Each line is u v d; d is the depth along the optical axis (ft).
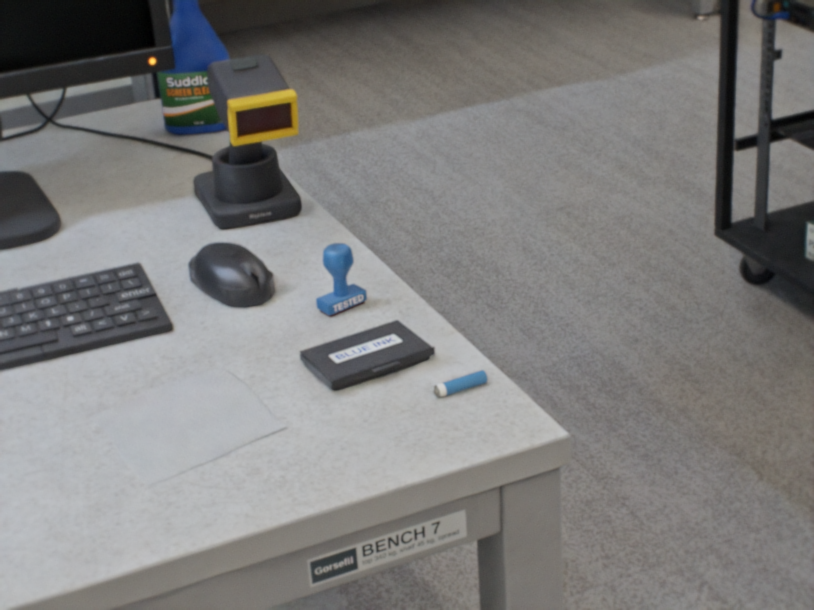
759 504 8.133
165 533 3.553
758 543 7.838
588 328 9.930
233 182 5.005
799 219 10.227
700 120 12.994
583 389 9.269
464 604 7.553
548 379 9.397
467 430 3.864
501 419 3.899
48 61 4.885
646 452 8.631
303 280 4.659
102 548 3.516
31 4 4.810
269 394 4.077
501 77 14.232
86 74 4.927
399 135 13.103
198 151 5.603
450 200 11.844
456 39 15.291
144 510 3.640
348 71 14.638
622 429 8.854
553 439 3.807
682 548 7.840
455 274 10.726
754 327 9.811
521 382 9.385
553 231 11.245
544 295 10.370
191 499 3.668
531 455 3.791
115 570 3.440
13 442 3.942
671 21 15.389
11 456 3.884
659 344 9.693
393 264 10.924
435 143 12.894
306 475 3.729
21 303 4.505
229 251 4.599
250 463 3.790
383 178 12.303
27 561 3.489
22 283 4.758
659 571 7.687
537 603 4.024
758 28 15.037
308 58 15.049
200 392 4.097
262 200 5.039
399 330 4.255
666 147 12.518
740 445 8.635
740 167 12.070
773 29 9.494
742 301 10.127
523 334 9.912
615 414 9.000
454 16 15.961
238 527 3.557
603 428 8.876
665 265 10.654
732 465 8.467
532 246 11.045
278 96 4.614
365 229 11.471
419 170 12.403
